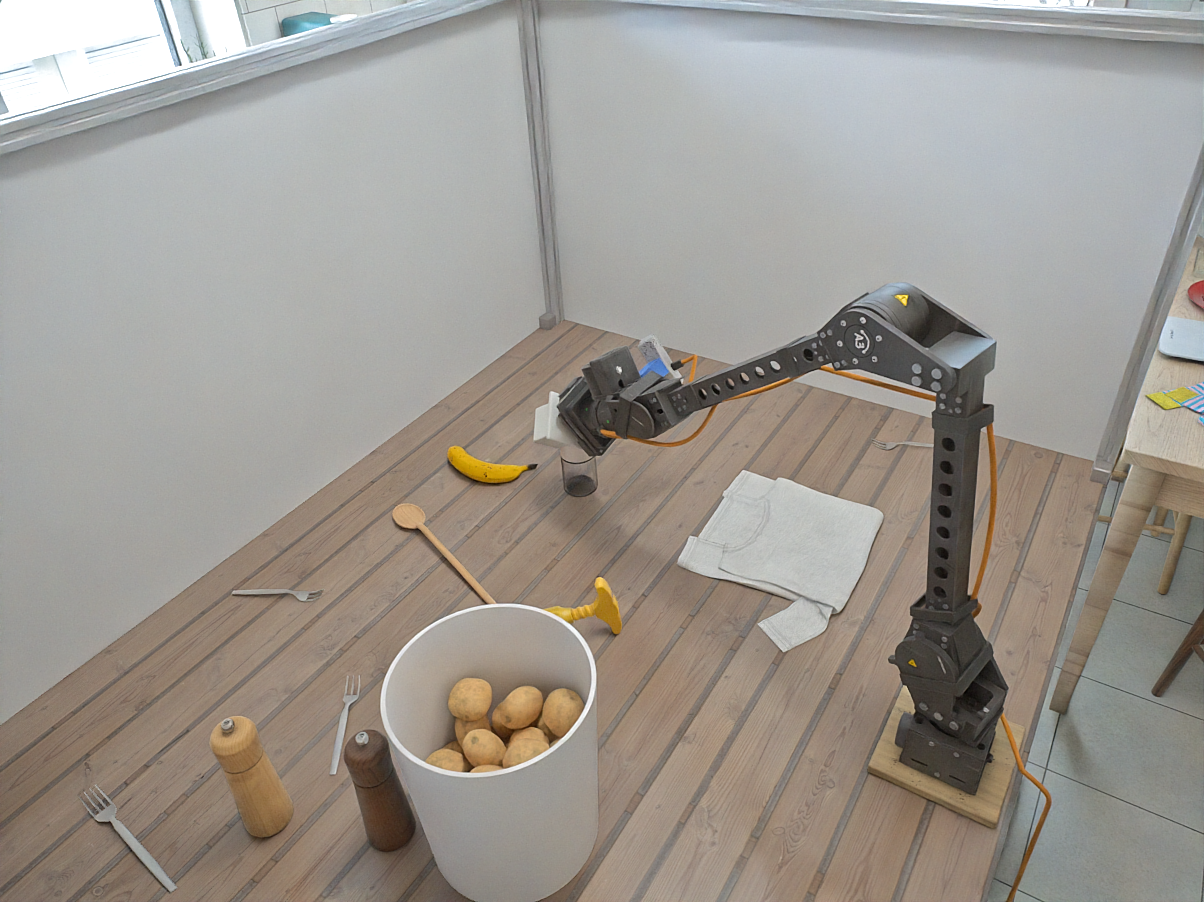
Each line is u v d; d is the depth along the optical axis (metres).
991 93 1.358
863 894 0.986
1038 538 1.424
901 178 1.494
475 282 1.800
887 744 1.119
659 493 1.549
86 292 1.145
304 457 1.540
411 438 1.709
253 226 1.326
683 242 1.785
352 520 1.523
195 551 1.402
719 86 1.577
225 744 0.976
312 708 1.213
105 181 1.127
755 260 1.721
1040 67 1.307
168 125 1.175
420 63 1.514
